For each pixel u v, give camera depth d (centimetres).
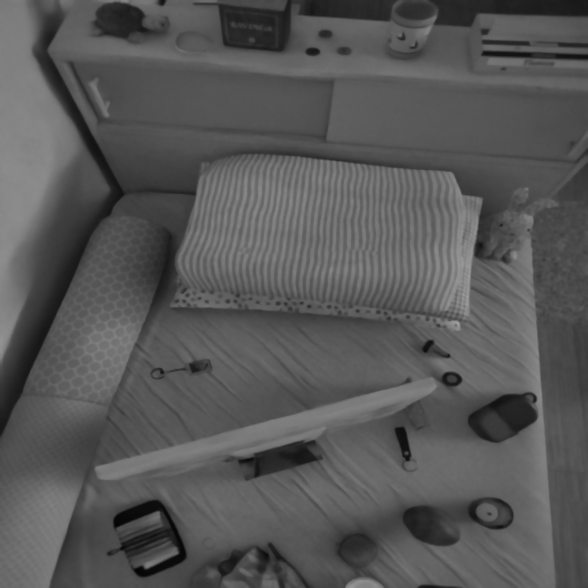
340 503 96.0
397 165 110.7
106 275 102.1
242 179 99.4
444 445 101.1
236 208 96.8
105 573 90.2
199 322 112.5
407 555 92.1
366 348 110.0
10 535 80.9
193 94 98.6
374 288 89.6
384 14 247.1
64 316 99.1
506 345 110.6
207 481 97.4
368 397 67.4
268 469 84.7
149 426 102.1
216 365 108.1
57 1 95.5
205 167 109.6
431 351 109.8
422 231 91.4
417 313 99.6
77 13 93.4
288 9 84.8
